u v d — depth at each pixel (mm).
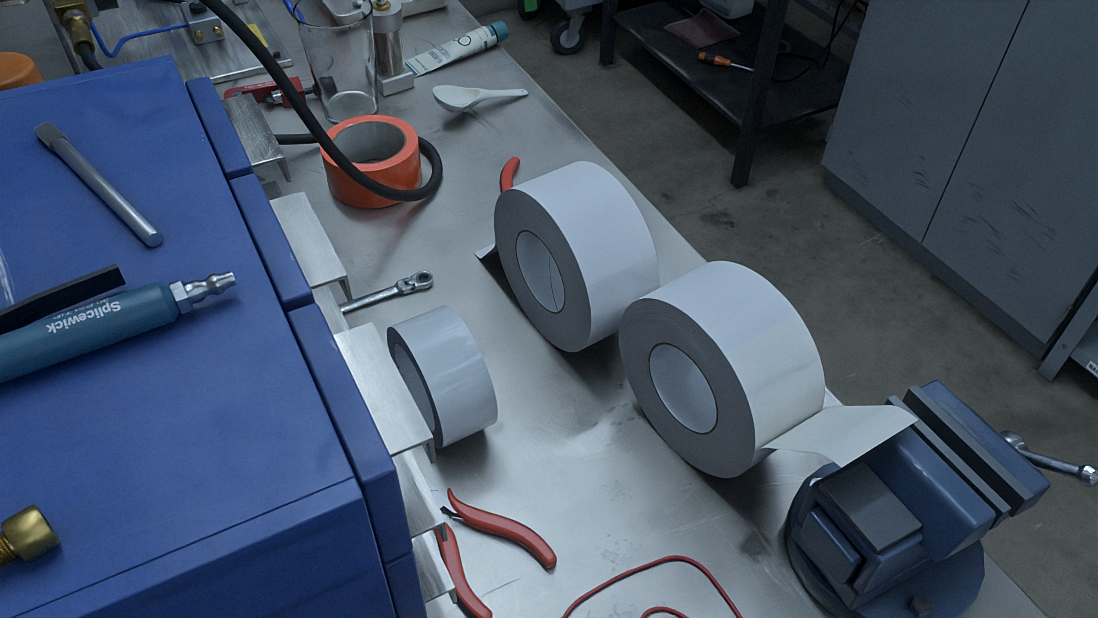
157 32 1134
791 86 2456
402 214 921
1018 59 1739
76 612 335
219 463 383
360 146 970
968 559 625
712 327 602
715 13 2754
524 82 1108
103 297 454
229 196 513
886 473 577
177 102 582
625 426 731
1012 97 1780
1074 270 1786
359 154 976
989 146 1868
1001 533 1669
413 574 471
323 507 368
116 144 548
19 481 375
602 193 706
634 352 700
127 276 465
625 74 2823
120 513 365
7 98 583
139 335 435
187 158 539
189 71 1097
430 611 616
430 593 541
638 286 713
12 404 404
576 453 711
